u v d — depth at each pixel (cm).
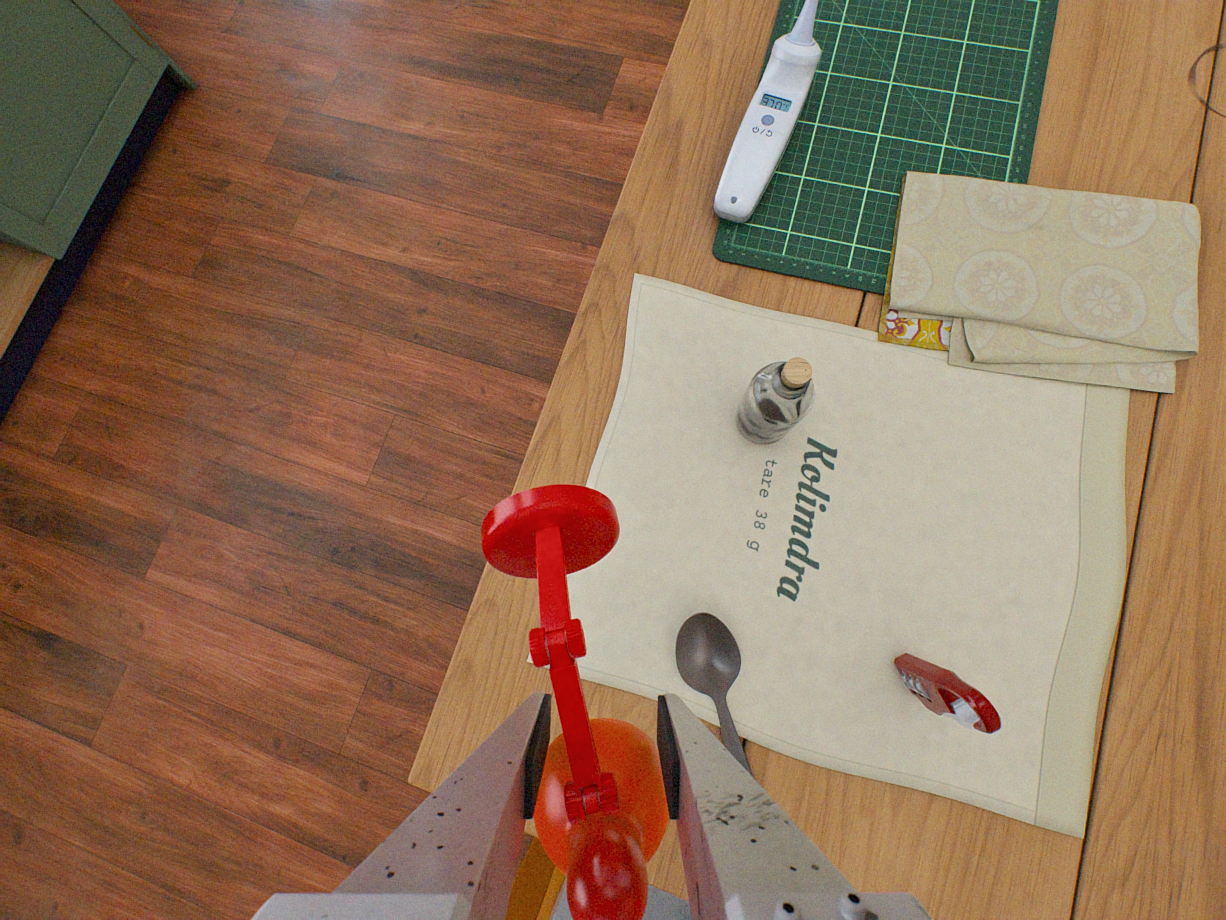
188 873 107.5
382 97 140.5
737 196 37.0
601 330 38.7
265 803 108.8
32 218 121.8
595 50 137.7
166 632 117.5
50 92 118.4
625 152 131.2
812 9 35.2
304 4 148.9
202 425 126.5
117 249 138.3
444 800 8.9
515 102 136.7
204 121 144.0
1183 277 34.5
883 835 31.1
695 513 35.5
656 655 33.9
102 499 125.0
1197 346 33.5
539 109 135.7
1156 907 29.3
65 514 125.0
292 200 136.7
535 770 11.2
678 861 31.7
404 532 117.3
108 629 118.7
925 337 36.4
